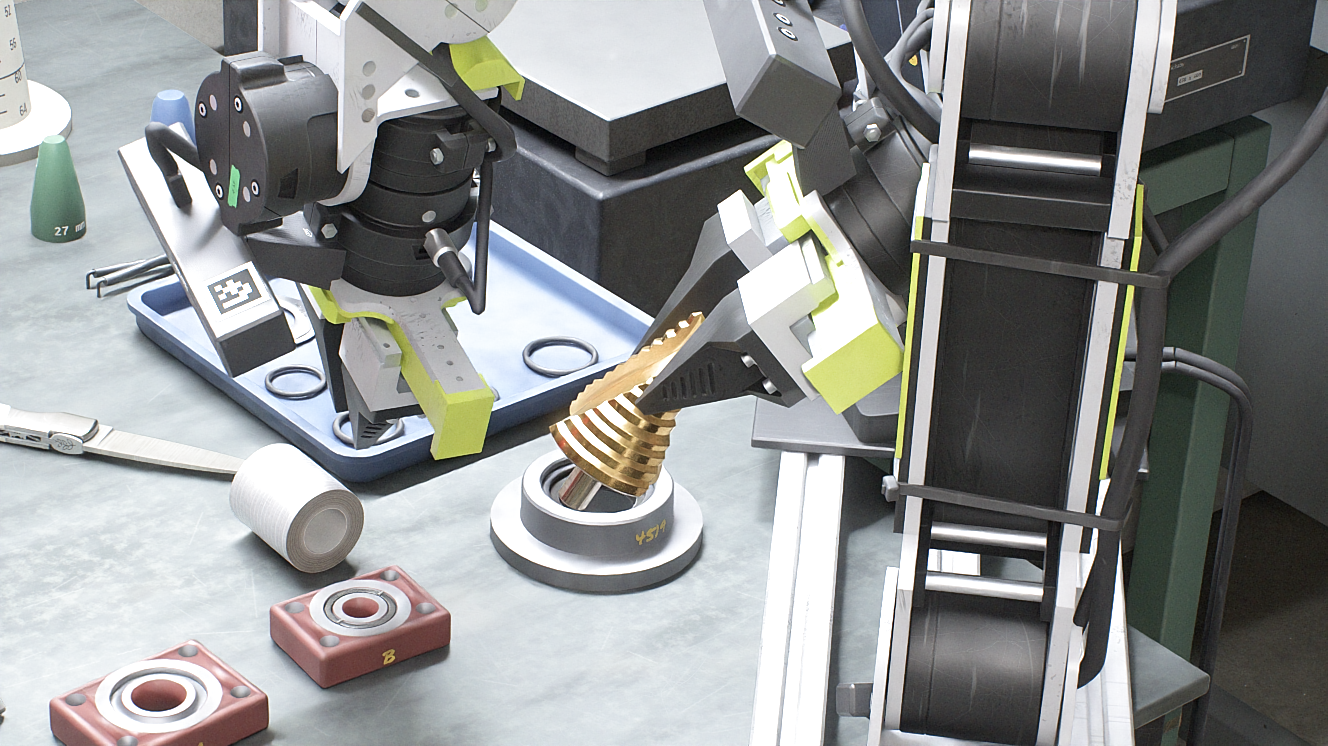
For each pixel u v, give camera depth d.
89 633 1.361
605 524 1.407
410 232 1.284
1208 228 0.937
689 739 1.312
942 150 0.904
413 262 1.290
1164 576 2.333
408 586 1.372
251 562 1.416
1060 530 1.043
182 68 1.883
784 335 1.126
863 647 1.377
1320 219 2.382
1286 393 2.463
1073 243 0.978
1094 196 0.912
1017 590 1.037
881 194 1.140
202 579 1.402
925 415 0.992
